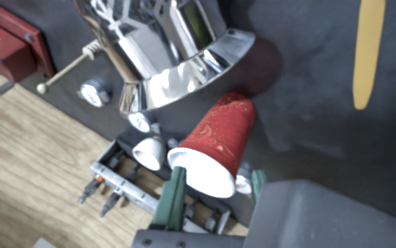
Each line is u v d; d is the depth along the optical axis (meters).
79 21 0.346
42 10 0.368
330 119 0.265
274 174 0.386
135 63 0.170
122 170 0.590
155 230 0.133
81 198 0.499
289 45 0.228
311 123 0.281
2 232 0.469
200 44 0.167
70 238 0.492
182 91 0.160
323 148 0.299
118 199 0.518
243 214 0.552
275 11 0.213
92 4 0.153
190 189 0.563
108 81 0.423
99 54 0.356
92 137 0.614
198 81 0.160
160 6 0.151
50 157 0.563
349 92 0.233
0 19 0.418
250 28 0.235
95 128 0.606
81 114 0.584
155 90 0.169
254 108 0.301
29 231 0.481
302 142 0.309
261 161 0.378
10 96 0.614
